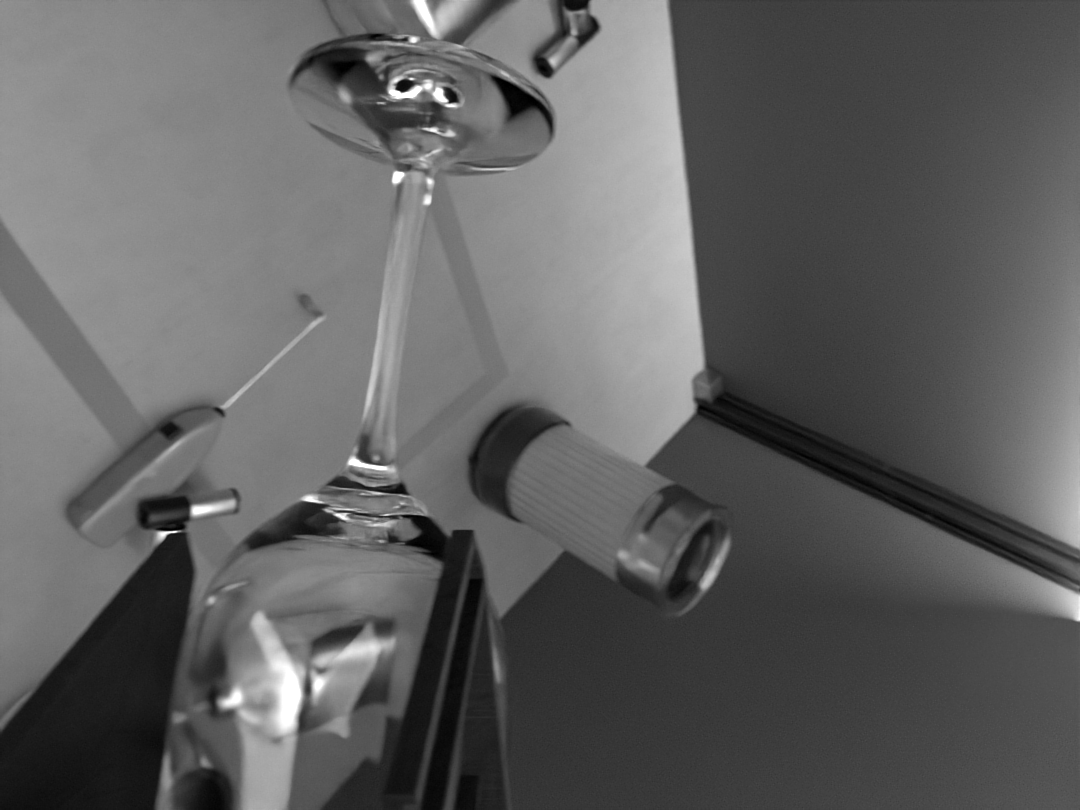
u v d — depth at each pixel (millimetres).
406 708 135
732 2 752
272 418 647
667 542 711
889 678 856
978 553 930
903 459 974
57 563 563
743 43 771
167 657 178
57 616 577
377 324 688
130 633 164
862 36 691
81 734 147
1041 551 884
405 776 122
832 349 941
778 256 908
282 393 646
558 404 911
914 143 720
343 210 624
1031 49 610
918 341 852
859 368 931
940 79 670
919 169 732
